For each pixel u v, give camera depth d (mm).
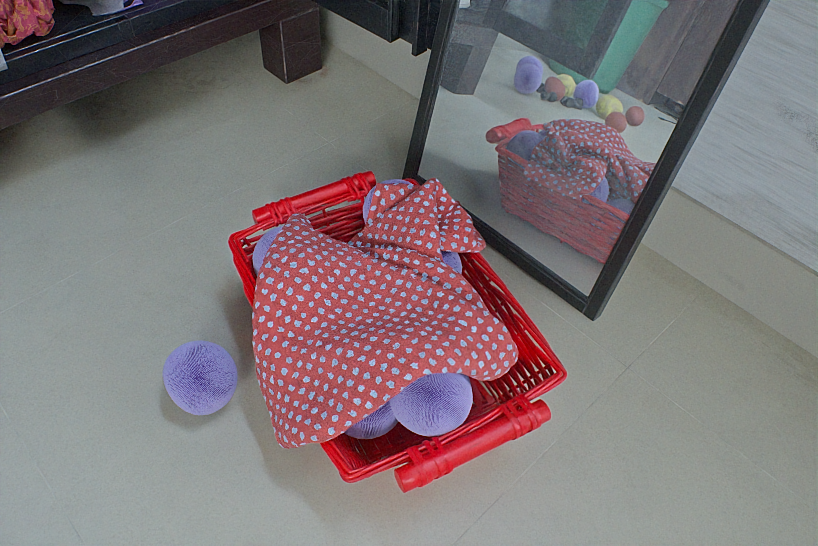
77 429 731
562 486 715
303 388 645
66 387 765
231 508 681
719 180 834
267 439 735
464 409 628
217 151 1065
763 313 876
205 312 848
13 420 734
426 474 599
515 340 745
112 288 867
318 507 687
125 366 788
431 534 674
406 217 756
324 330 667
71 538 652
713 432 768
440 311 669
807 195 758
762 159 777
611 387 803
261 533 666
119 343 810
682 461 742
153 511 675
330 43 1306
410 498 698
